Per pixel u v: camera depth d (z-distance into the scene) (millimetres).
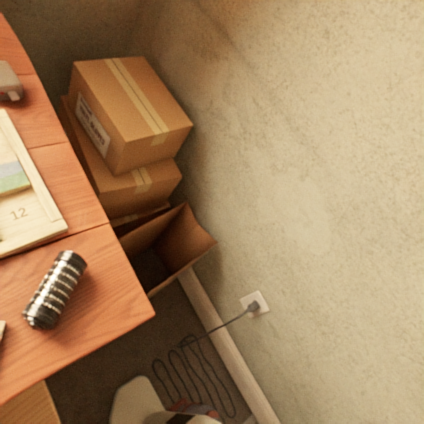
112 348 1067
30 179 442
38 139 491
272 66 698
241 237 949
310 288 806
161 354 1134
